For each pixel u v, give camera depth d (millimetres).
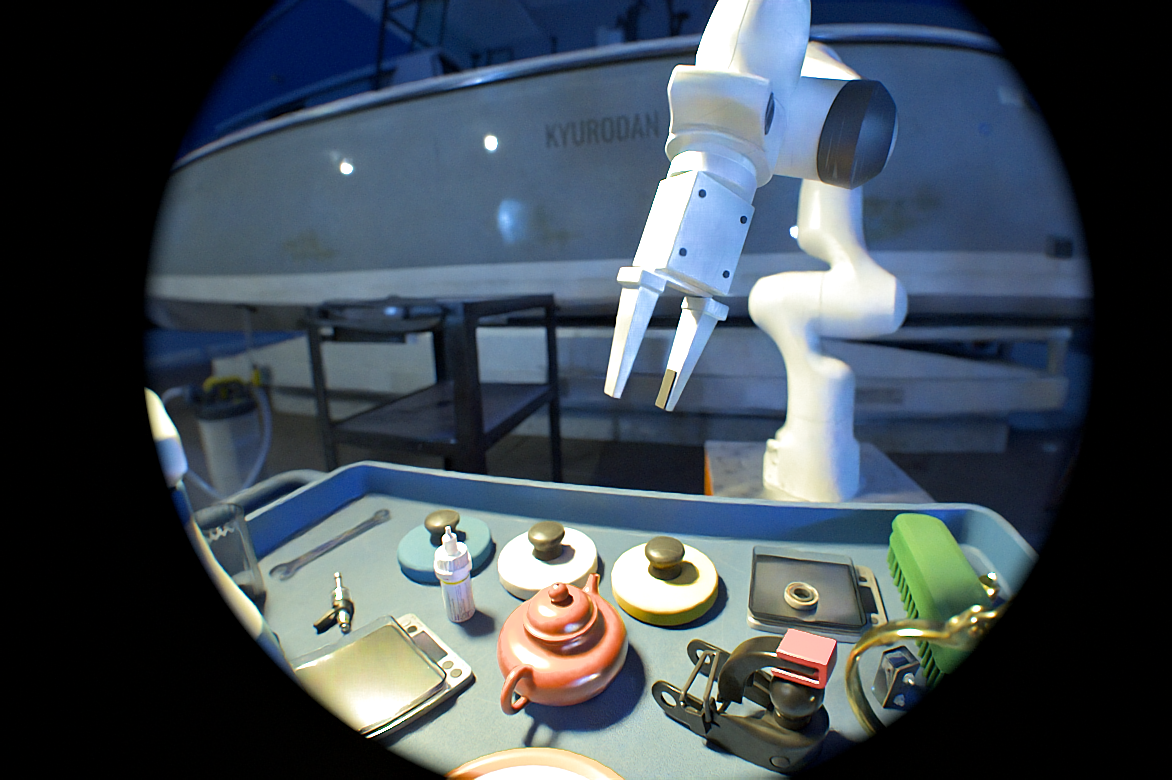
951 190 1472
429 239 2003
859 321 628
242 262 2339
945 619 265
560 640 283
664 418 2762
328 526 514
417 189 1961
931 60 1387
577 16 3685
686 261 295
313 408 3466
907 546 365
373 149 1972
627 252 1807
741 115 253
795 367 695
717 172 290
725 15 298
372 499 593
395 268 2083
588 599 315
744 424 2650
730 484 756
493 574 436
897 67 1425
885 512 444
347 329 1202
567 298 1934
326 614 344
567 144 1763
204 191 2321
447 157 1894
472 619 369
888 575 401
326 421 1202
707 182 294
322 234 2145
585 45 4194
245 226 2275
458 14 3330
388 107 1911
